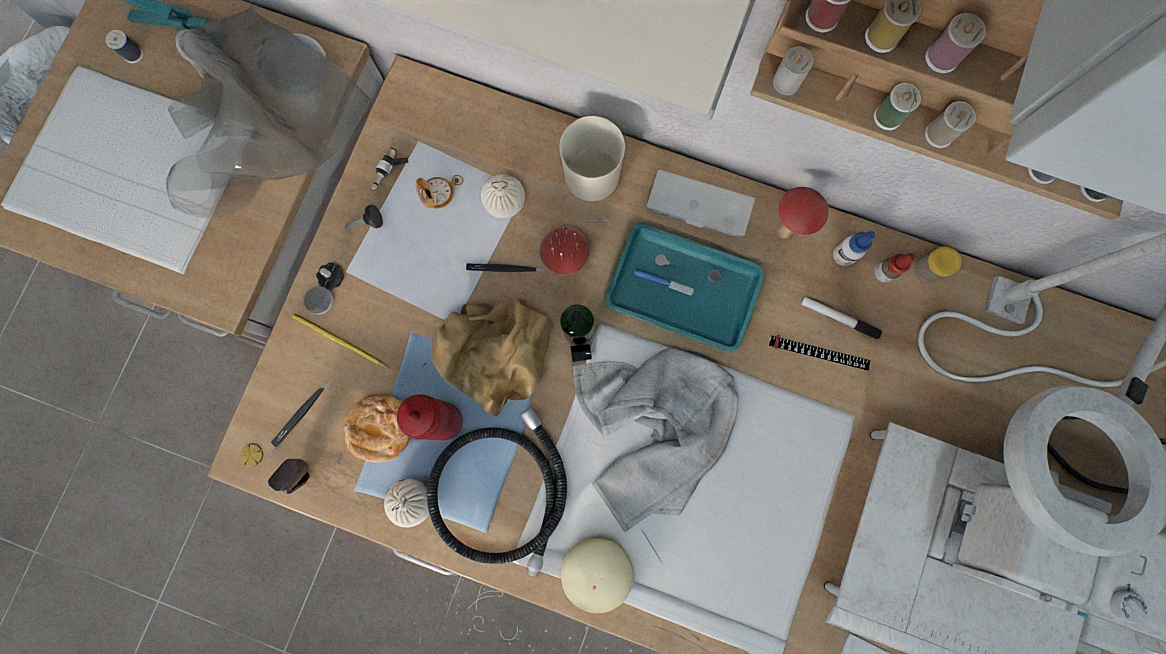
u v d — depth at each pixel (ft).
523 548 3.275
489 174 3.690
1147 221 2.815
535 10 1.648
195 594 5.683
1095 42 0.947
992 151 2.494
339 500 3.419
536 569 3.299
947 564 3.116
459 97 3.760
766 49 2.568
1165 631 2.441
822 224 3.311
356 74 3.816
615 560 3.256
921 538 3.132
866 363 3.542
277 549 5.744
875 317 3.583
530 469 3.450
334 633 5.643
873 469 3.461
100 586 5.689
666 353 3.499
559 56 1.810
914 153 2.948
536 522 3.406
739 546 3.396
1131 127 0.940
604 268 3.615
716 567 3.380
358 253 3.616
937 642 3.062
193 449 5.868
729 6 1.390
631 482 3.402
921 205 3.348
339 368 3.523
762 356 3.547
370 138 3.719
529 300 3.585
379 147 3.711
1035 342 3.569
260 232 3.632
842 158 3.196
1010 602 3.091
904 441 3.200
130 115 3.696
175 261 3.568
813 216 3.279
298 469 3.190
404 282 3.594
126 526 5.765
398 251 3.620
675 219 3.659
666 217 3.661
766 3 2.400
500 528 3.404
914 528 3.138
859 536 3.131
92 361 5.980
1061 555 2.476
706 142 3.520
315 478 3.435
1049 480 1.980
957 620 3.077
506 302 3.480
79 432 5.883
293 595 5.688
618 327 3.566
